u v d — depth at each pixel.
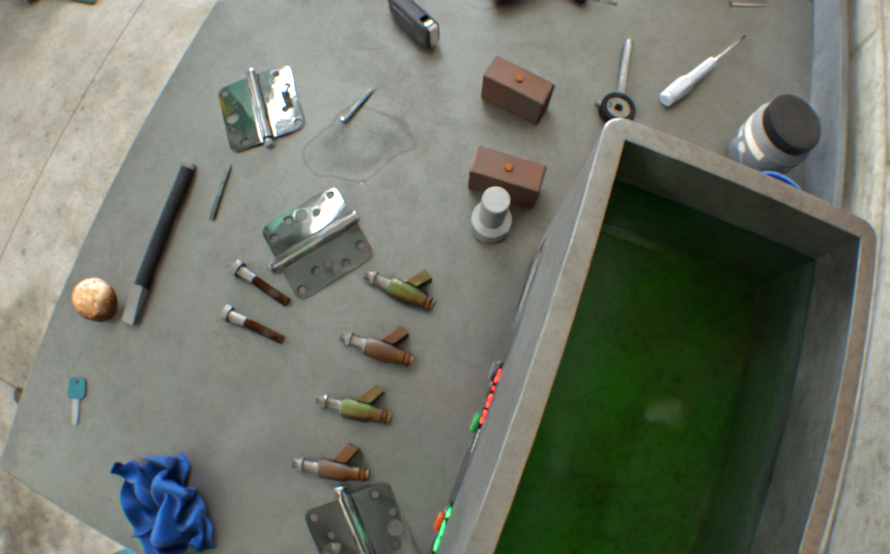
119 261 0.550
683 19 0.627
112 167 1.535
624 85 0.590
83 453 0.501
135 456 0.501
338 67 0.606
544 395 0.255
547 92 0.547
